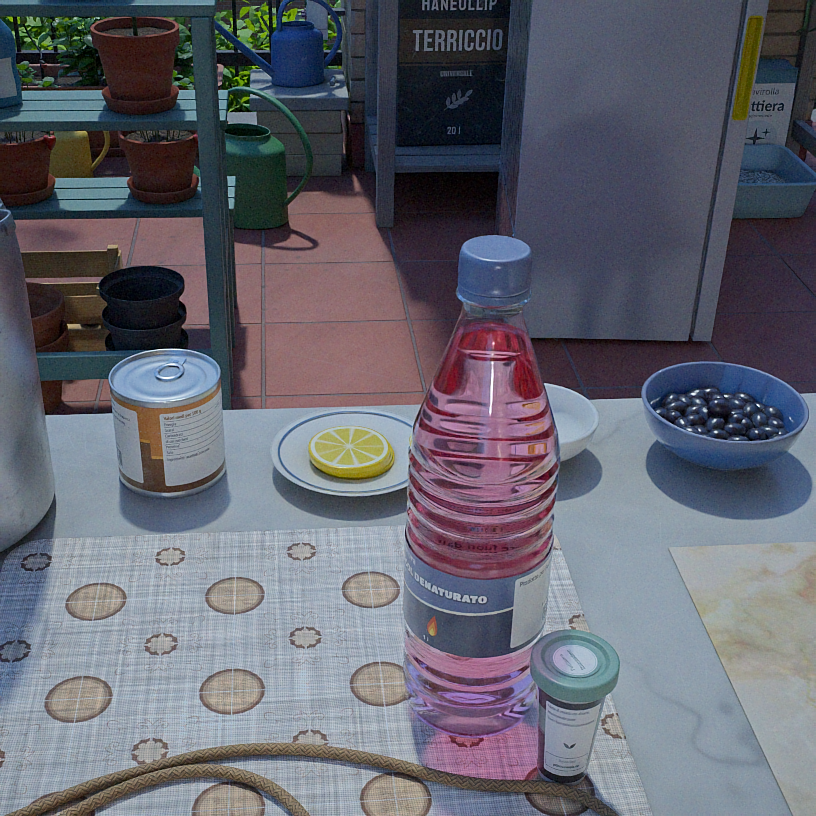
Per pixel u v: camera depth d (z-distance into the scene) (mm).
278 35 3497
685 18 2365
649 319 2693
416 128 3310
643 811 626
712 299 2668
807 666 723
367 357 2651
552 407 936
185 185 2591
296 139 3545
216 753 645
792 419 905
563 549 817
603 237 2595
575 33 2380
